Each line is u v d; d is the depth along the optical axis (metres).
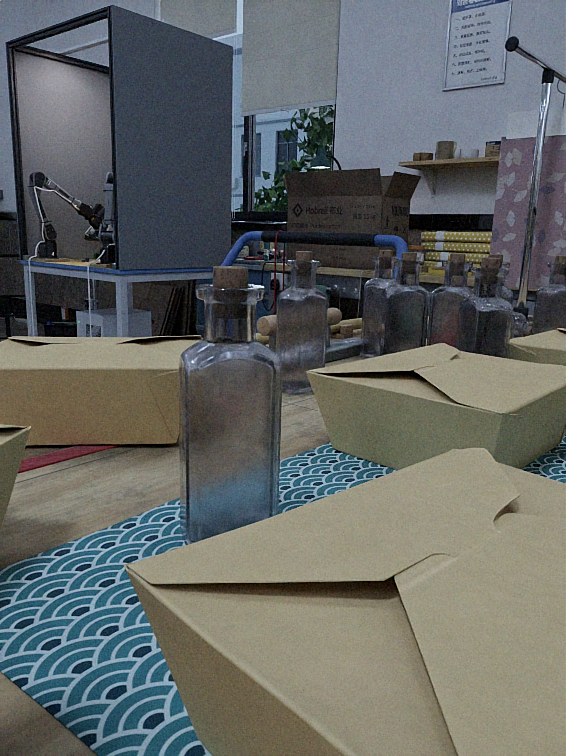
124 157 2.693
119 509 0.360
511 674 0.140
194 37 2.866
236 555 0.190
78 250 3.587
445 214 3.290
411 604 0.165
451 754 0.124
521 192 1.256
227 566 0.183
